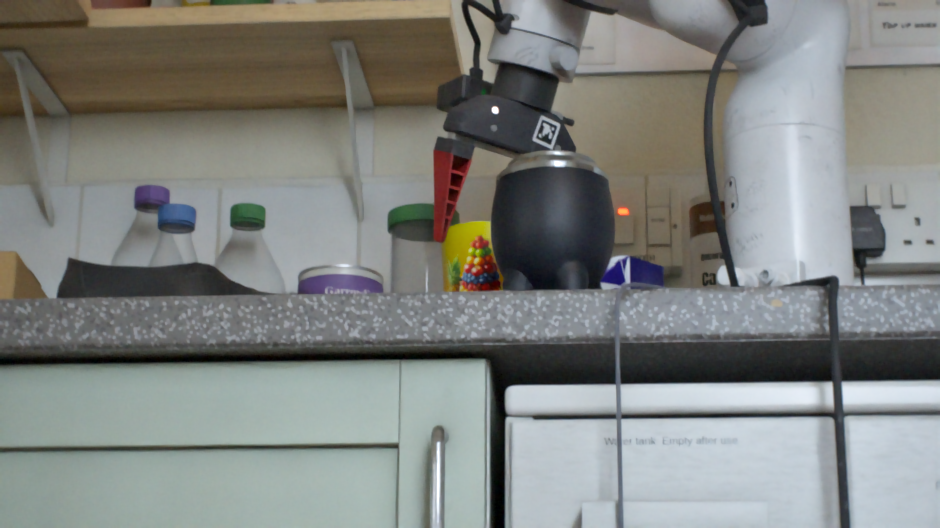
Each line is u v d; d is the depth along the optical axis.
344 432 1.238
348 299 1.239
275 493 1.237
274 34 1.762
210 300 1.248
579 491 1.190
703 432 1.194
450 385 1.242
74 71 1.853
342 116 1.938
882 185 1.820
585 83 1.925
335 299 1.240
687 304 1.218
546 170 1.318
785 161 1.342
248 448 1.249
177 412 1.253
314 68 1.841
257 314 1.242
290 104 1.934
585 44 1.930
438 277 1.867
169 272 1.358
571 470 1.194
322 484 1.236
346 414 1.242
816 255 1.321
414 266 1.873
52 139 1.954
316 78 1.865
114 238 1.911
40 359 1.276
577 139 1.907
